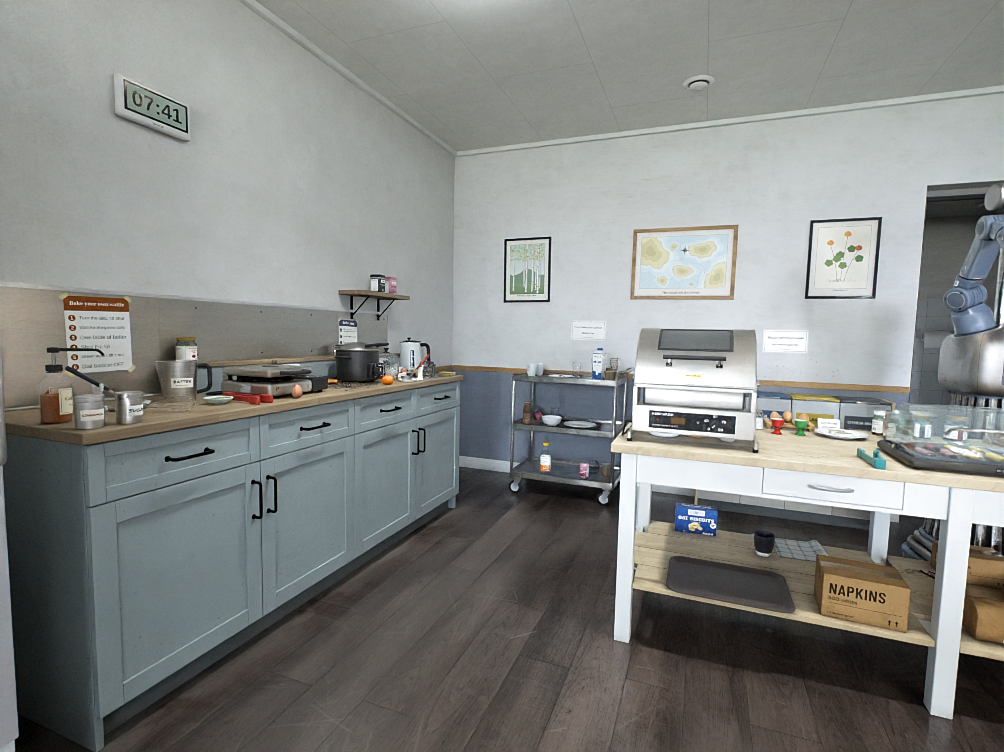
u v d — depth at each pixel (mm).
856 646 1955
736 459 1726
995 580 1946
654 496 3740
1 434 1003
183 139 2067
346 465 2292
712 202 3591
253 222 2430
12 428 1404
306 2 2350
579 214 3938
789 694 1682
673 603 2242
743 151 3499
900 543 2967
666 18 2409
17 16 1577
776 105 3279
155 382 2028
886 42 2563
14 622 1496
